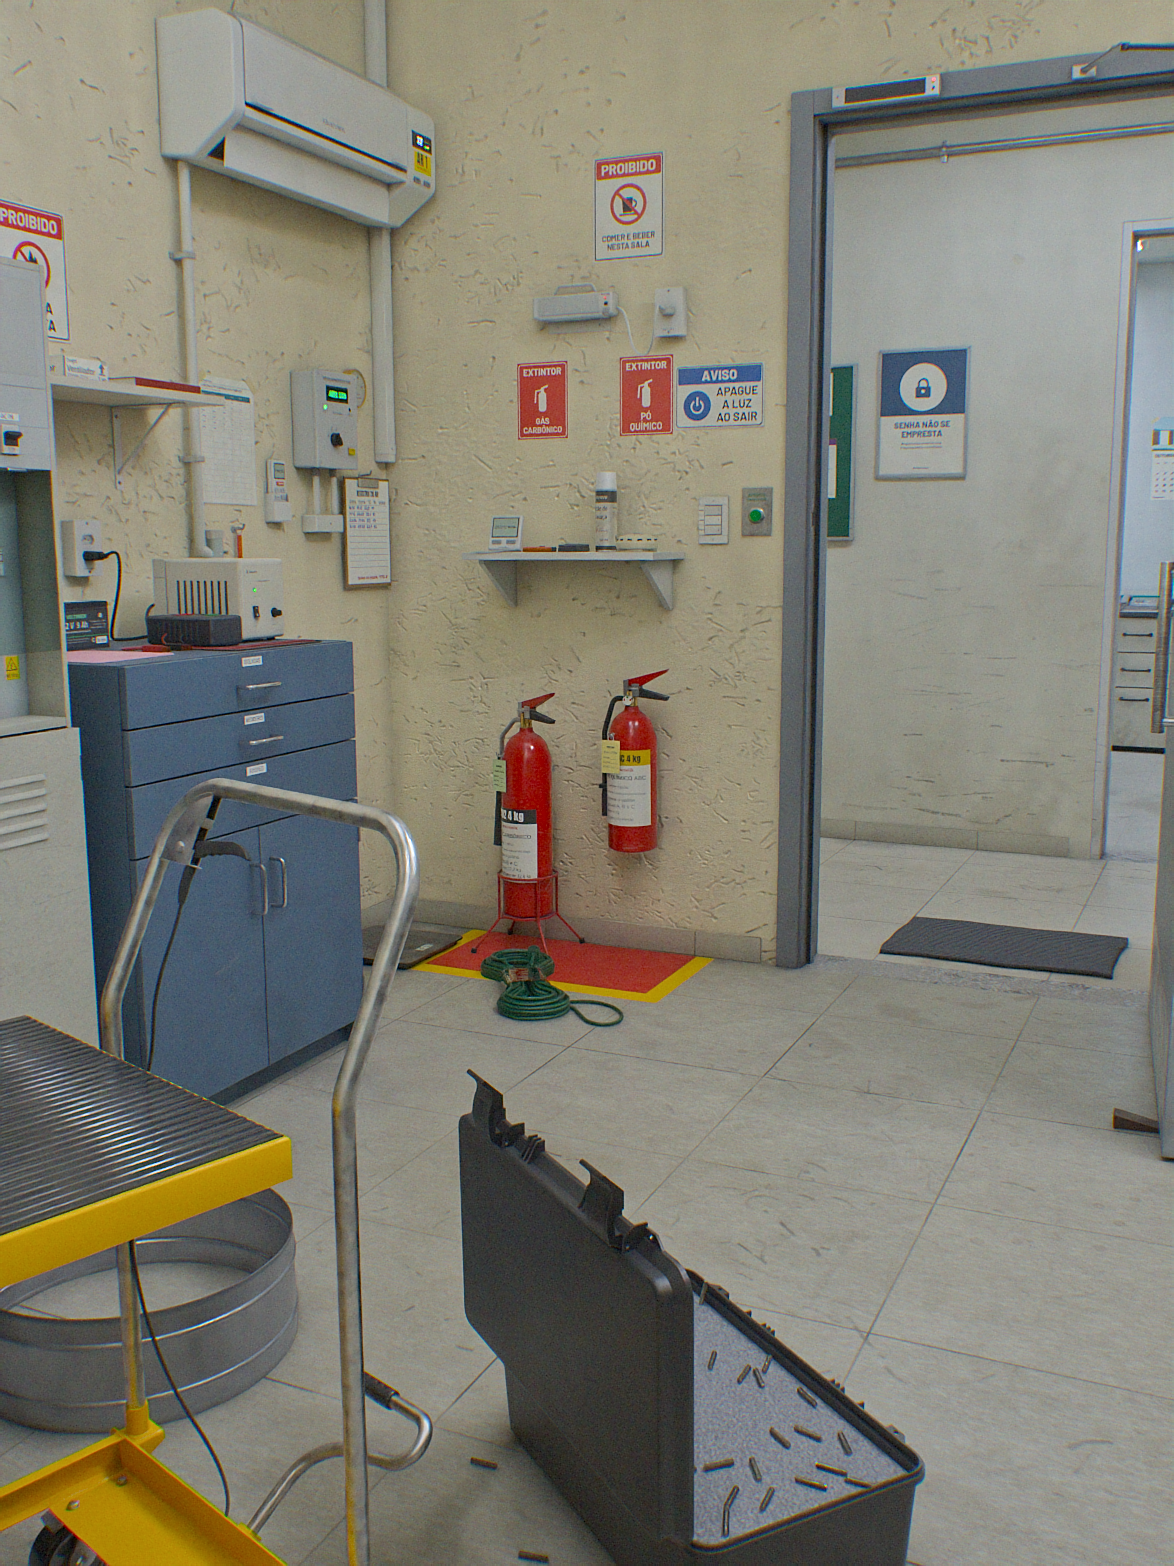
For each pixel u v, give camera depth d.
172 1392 1.848
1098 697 5.027
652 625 3.861
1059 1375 1.950
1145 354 8.015
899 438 5.172
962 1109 2.870
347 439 3.812
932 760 5.304
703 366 3.692
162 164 3.234
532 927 4.149
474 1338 2.051
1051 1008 3.486
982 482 5.081
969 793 5.266
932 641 5.238
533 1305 1.594
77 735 2.494
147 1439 1.589
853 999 3.564
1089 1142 2.708
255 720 2.838
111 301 3.123
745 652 3.763
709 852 3.891
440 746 4.195
